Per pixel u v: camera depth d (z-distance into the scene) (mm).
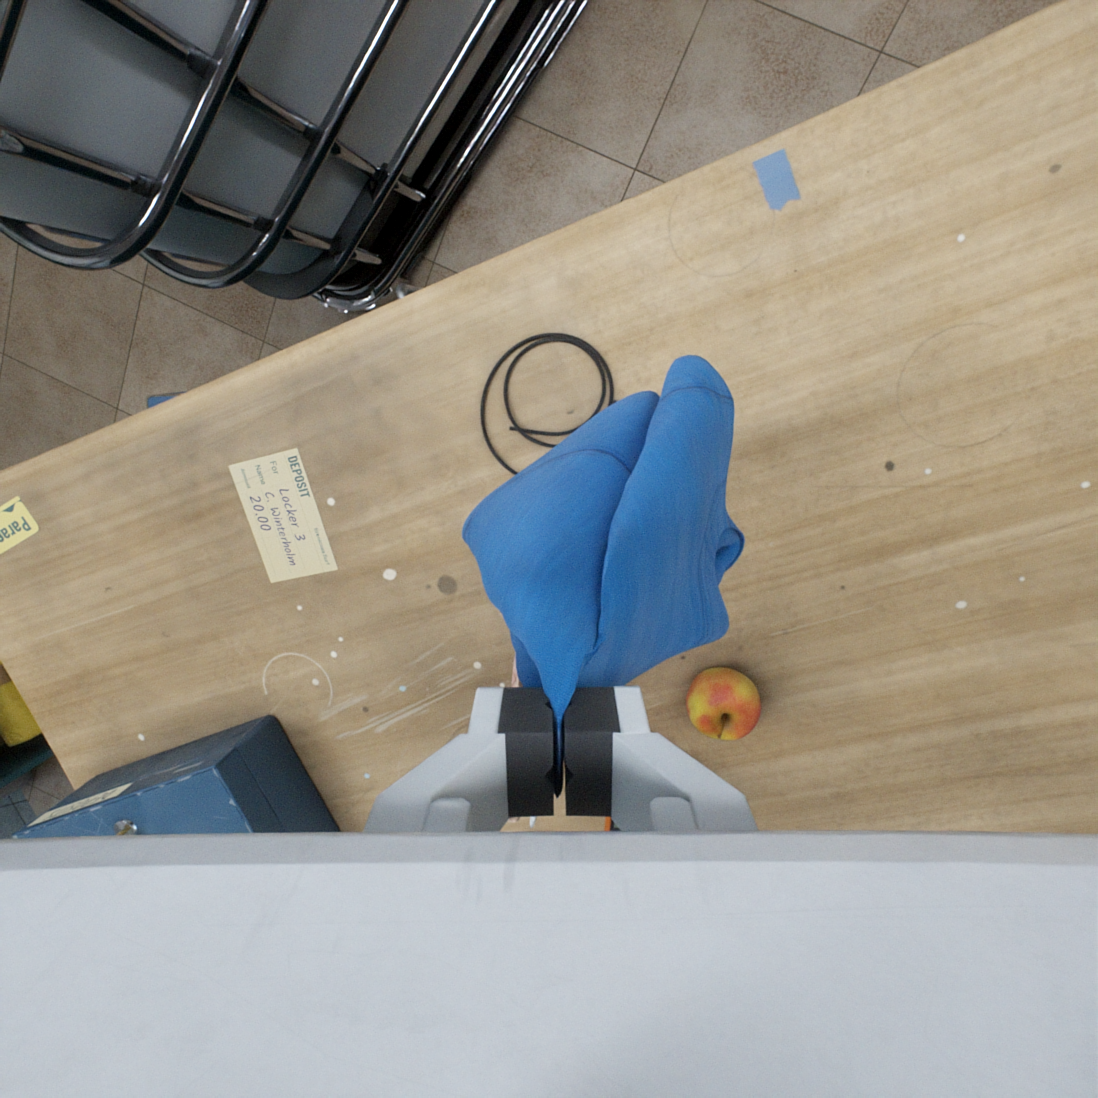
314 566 618
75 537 660
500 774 109
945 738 549
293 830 637
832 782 578
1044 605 508
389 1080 52
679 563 192
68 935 64
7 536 674
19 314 1646
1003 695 531
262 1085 52
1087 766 534
